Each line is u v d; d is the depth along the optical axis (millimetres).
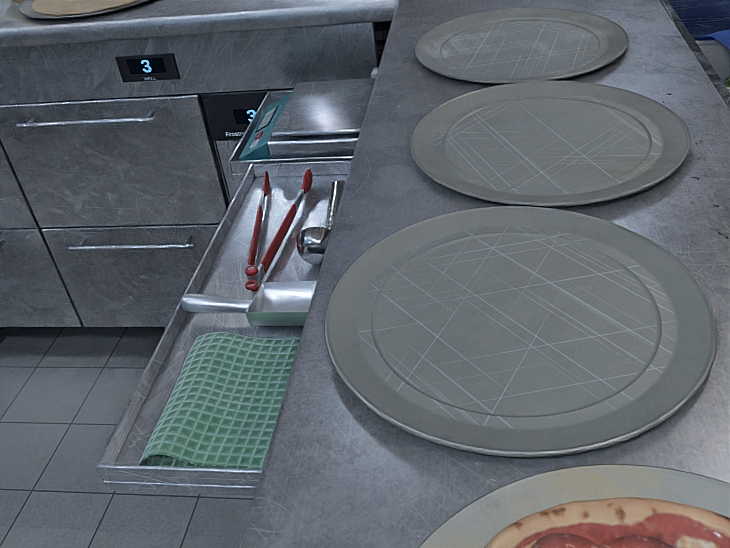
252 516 442
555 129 800
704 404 473
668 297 554
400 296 593
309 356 551
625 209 664
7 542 1552
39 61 1440
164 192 1588
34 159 1578
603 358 512
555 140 779
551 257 613
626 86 876
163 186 1579
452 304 577
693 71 890
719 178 689
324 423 495
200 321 859
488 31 1075
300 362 546
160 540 1515
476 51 1015
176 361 806
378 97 930
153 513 1571
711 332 511
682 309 538
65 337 2098
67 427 1807
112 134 1516
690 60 918
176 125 1484
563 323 545
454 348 536
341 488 450
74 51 1418
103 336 2083
